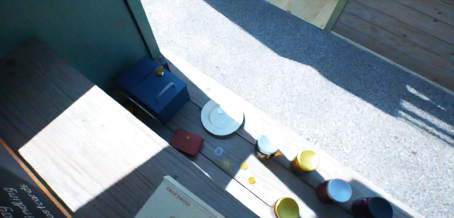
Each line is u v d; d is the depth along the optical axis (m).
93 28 0.655
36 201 0.304
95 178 0.392
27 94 0.465
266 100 1.826
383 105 1.814
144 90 0.745
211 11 2.270
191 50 2.048
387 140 1.683
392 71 1.962
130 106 0.834
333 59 2.014
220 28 2.169
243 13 2.261
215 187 0.387
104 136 0.426
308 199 0.697
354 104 1.816
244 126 0.802
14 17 0.488
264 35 2.133
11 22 0.489
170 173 0.397
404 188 1.532
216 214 0.316
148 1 2.330
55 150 0.413
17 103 0.456
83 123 0.437
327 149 1.650
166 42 2.088
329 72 1.952
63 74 0.487
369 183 0.718
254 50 2.053
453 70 1.717
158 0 2.338
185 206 0.308
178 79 0.765
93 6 0.618
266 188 0.710
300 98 1.837
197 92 0.862
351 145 1.665
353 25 1.954
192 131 0.793
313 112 1.782
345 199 0.607
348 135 1.699
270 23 2.202
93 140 0.422
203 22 2.202
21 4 0.485
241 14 2.254
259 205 0.688
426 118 1.765
